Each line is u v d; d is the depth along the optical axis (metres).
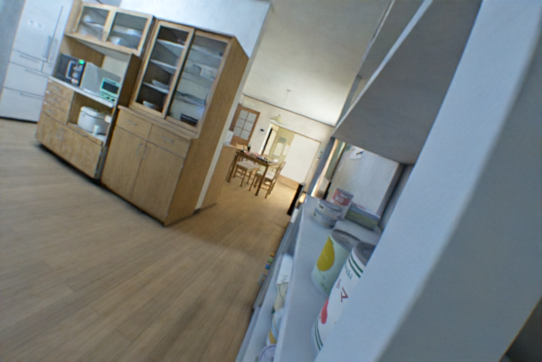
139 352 0.714
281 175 6.175
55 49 2.387
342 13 1.529
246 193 3.488
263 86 4.550
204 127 1.571
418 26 0.166
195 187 1.815
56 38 2.377
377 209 0.891
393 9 0.488
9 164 1.451
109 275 0.976
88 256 1.025
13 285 0.717
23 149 1.766
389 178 0.900
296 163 6.034
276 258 1.087
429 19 0.155
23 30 2.050
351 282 0.156
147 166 1.592
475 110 0.051
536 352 0.218
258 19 1.766
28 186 1.323
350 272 0.162
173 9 2.002
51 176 1.568
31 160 1.654
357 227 0.698
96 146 1.674
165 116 1.643
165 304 0.957
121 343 0.717
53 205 1.266
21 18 1.989
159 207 1.569
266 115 6.216
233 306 1.113
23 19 2.008
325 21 1.698
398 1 0.460
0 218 0.973
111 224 1.349
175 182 1.523
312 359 0.157
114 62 2.229
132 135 1.627
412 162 0.749
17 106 2.273
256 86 4.792
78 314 0.743
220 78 1.506
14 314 0.630
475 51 0.060
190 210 1.897
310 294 0.241
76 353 0.621
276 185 5.378
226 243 1.723
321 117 5.246
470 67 0.060
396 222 0.069
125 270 1.047
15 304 0.661
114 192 1.763
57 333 0.648
